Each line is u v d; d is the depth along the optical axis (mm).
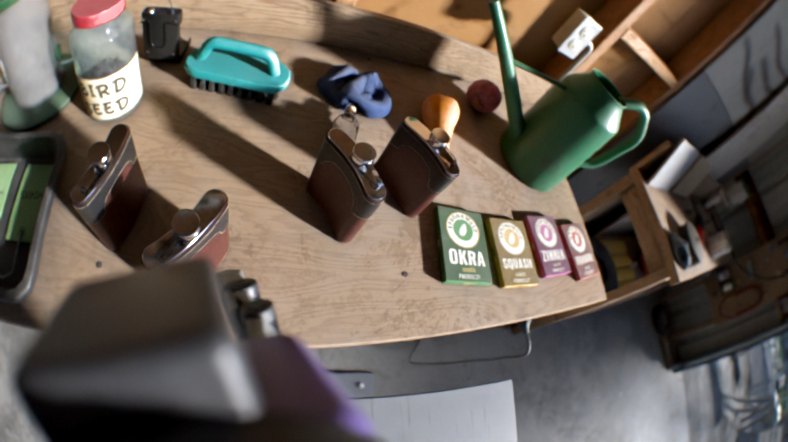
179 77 422
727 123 989
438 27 704
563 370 1552
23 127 257
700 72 721
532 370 1473
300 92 506
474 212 542
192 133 395
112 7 225
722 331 1802
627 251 1809
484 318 457
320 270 393
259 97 455
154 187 342
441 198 525
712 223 1364
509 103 550
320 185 400
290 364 57
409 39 605
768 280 1359
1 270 192
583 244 624
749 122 910
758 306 1411
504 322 469
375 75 543
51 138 257
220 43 384
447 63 675
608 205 1172
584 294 576
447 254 466
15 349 567
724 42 590
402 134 411
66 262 252
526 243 546
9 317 182
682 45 731
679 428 1793
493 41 754
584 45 614
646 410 1700
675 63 778
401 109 584
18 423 438
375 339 381
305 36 559
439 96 545
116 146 235
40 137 248
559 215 647
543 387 1452
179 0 414
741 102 841
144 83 390
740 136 1013
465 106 675
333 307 379
